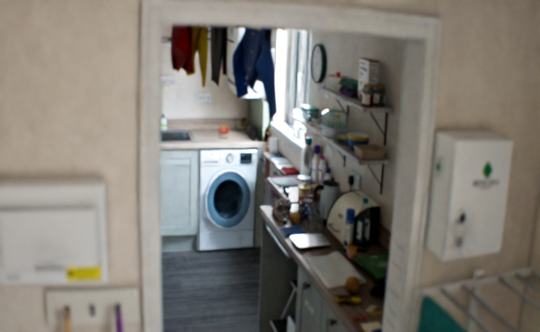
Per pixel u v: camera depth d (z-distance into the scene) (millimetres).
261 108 5833
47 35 1474
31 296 1596
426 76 1888
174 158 5559
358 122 3893
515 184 2140
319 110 4482
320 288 2999
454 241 1903
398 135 3371
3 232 1437
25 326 1605
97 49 1532
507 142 1907
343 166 4147
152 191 1655
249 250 5962
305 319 3302
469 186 1882
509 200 2145
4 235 1440
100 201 1548
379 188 3618
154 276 1707
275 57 5642
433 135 1937
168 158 5536
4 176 1503
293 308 4314
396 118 3389
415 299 2052
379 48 3570
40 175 1542
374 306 2822
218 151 5684
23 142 1506
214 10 1612
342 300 2828
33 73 1480
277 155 5428
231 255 5814
